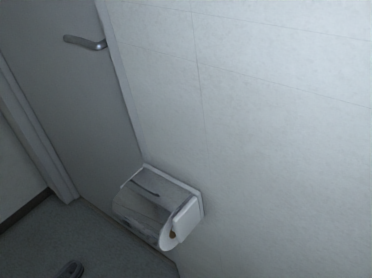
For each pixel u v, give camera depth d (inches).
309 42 12.84
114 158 42.33
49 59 36.79
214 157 21.96
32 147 55.31
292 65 13.95
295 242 21.89
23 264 56.92
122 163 41.60
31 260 57.33
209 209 27.03
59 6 28.76
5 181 59.44
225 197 24.20
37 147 56.07
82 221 62.36
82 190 63.50
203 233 30.81
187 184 26.84
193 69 18.07
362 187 15.47
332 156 15.52
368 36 11.32
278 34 13.50
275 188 19.77
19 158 60.09
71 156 54.31
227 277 33.72
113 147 40.31
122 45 20.97
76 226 61.65
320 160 16.15
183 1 15.64
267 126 17.08
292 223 20.81
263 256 25.96
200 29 16.02
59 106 43.76
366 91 12.55
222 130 19.67
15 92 49.29
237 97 17.20
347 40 11.86
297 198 19.02
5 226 62.56
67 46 32.24
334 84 13.24
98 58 29.85
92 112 38.00
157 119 23.70
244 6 13.72
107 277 53.11
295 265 23.67
